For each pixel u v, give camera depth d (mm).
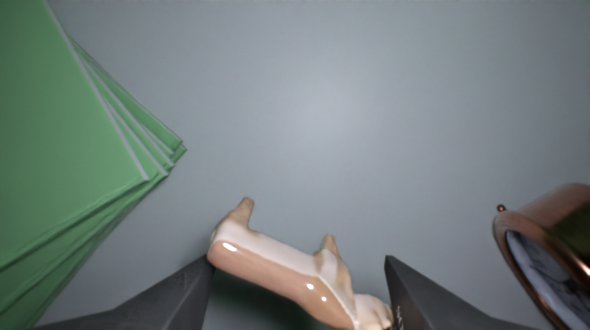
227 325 311
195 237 304
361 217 294
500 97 278
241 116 290
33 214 222
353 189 292
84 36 290
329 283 118
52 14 229
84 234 245
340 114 286
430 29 275
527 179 284
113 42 289
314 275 119
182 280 110
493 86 278
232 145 293
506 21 272
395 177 289
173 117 293
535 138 280
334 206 295
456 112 281
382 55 279
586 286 180
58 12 289
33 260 248
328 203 295
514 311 297
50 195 222
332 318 113
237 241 115
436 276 297
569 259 186
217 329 312
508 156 283
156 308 93
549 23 271
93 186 221
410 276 114
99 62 291
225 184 297
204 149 295
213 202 299
